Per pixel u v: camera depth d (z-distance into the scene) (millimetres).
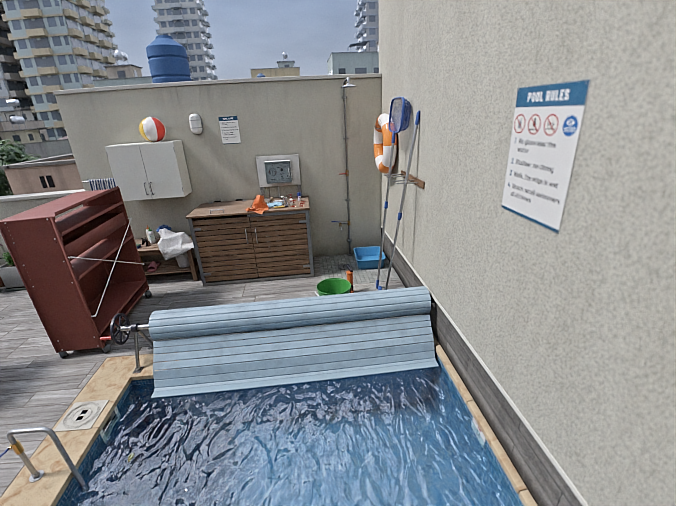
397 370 2550
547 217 1303
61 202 2688
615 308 1028
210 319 2495
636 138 910
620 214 985
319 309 2570
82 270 2619
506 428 1776
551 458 1373
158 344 2499
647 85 860
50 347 2827
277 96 3664
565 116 1159
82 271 2600
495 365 1798
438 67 2195
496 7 1494
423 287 2725
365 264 4006
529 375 1502
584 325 1161
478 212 1853
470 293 2031
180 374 2466
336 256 4453
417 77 2601
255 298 3506
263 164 3888
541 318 1392
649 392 927
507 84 1480
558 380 1312
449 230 2264
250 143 3824
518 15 1351
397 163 3389
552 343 1335
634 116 908
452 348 2443
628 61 906
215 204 3911
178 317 2493
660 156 848
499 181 1621
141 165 3504
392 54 3212
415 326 2670
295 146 3896
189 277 4047
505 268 1634
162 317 2485
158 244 3713
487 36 1594
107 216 3240
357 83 3706
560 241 1248
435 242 2539
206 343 2528
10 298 3707
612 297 1037
